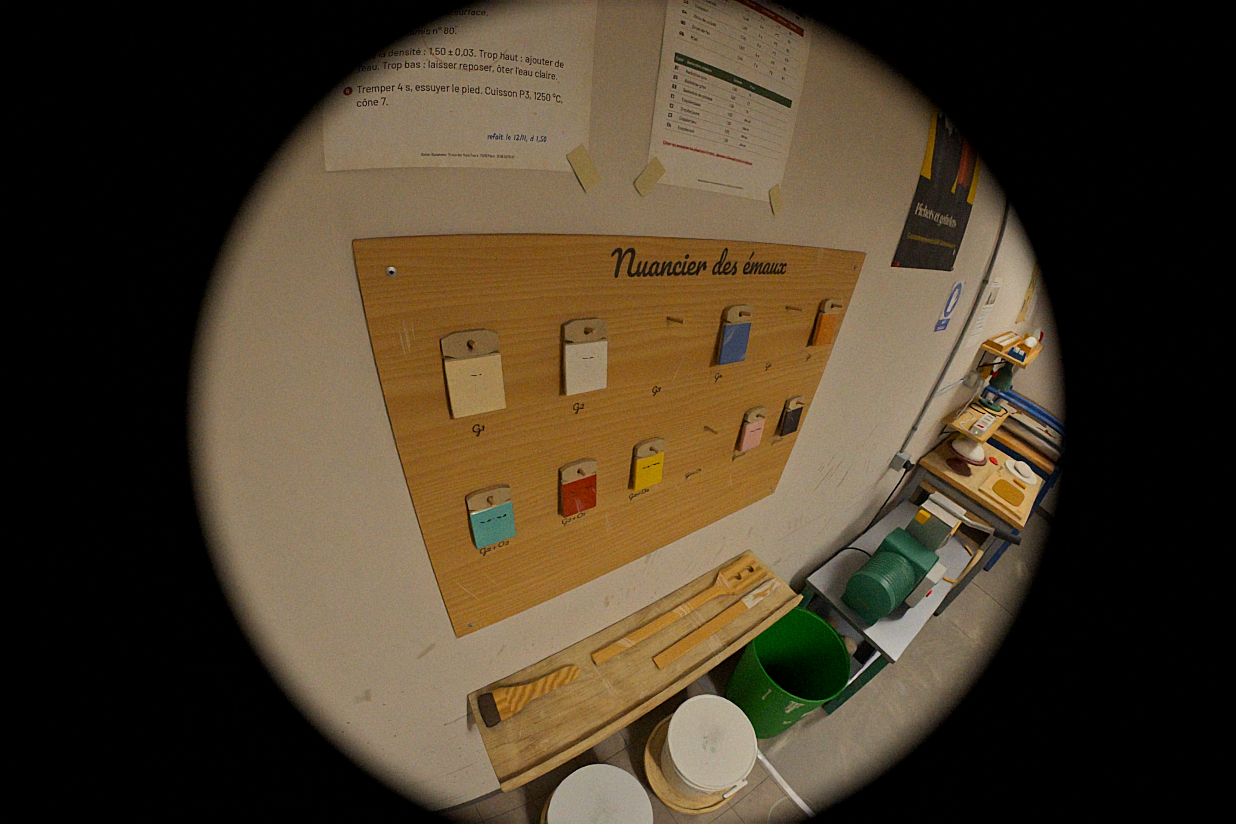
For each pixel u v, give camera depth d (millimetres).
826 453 1018
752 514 945
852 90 438
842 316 679
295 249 245
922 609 1351
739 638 822
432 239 286
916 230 703
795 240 526
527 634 673
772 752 1349
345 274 273
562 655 764
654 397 516
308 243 249
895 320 850
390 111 233
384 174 254
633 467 569
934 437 1852
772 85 378
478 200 299
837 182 512
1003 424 2062
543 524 525
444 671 599
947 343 1191
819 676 1364
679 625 848
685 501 705
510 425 414
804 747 1364
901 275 759
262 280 241
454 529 445
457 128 263
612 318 415
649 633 814
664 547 780
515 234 322
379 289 283
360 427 338
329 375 302
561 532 555
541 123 292
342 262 268
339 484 352
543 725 647
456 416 354
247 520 313
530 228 333
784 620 1442
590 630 797
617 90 307
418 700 604
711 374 557
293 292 258
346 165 236
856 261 616
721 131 379
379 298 286
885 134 515
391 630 487
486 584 525
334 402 315
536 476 473
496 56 248
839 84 422
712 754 1044
